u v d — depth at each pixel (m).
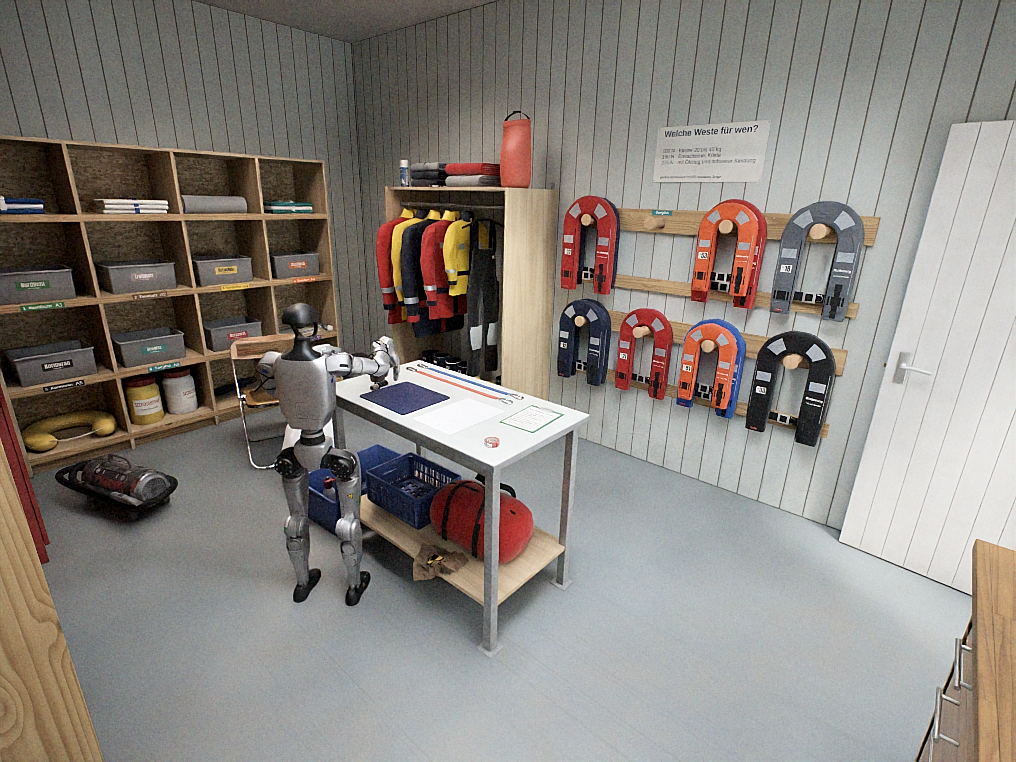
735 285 2.790
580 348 3.744
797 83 2.540
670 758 1.674
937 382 2.334
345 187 4.877
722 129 2.800
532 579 2.449
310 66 4.386
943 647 2.127
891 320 2.512
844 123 2.457
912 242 2.393
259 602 2.269
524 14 3.425
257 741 1.693
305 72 4.366
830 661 2.048
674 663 2.021
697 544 2.732
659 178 3.083
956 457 2.342
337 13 3.863
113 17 3.373
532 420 2.085
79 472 3.271
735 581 2.470
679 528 2.863
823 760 1.680
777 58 2.571
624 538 2.766
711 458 3.280
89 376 3.326
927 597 2.400
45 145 3.121
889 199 2.412
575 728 1.761
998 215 2.083
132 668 1.940
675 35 2.851
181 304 3.866
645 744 1.715
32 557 1.039
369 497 2.636
